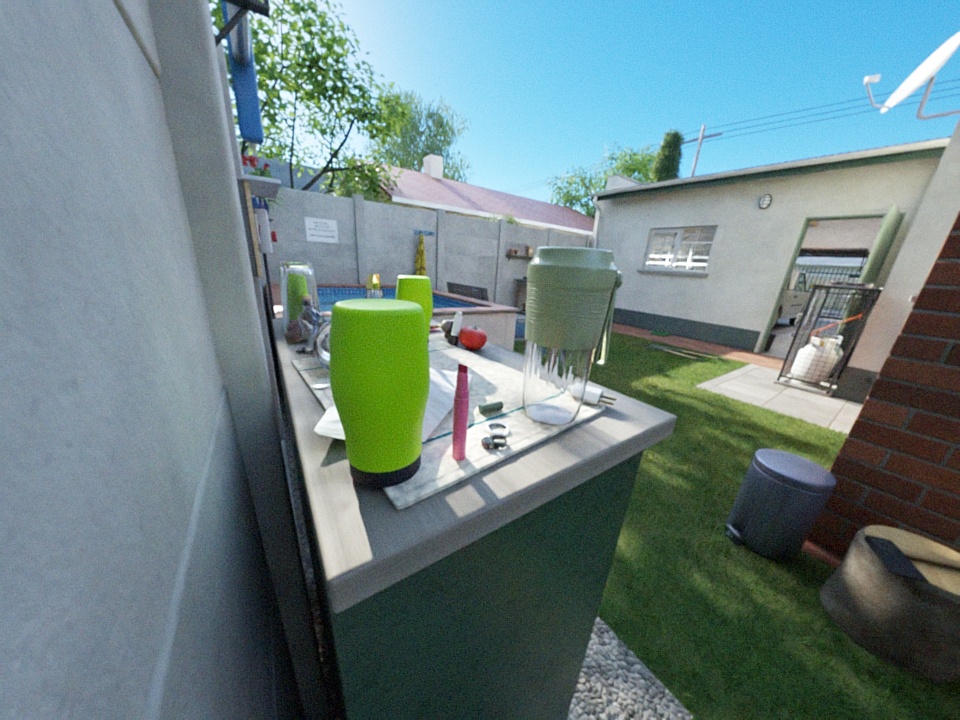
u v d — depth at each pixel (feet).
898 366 3.596
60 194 0.348
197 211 1.048
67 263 0.343
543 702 1.673
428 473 0.831
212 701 0.528
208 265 1.106
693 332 18.807
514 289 20.994
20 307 0.266
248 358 1.261
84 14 0.470
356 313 0.618
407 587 0.765
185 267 0.897
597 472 1.027
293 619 1.760
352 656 0.729
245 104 2.069
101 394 0.370
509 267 20.192
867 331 9.702
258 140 2.170
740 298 16.711
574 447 1.023
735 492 5.378
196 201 1.039
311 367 1.547
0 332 0.241
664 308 20.026
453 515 0.715
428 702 0.990
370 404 0.664
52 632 0.242
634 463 1.357
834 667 2.975
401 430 0.727
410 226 15.815
